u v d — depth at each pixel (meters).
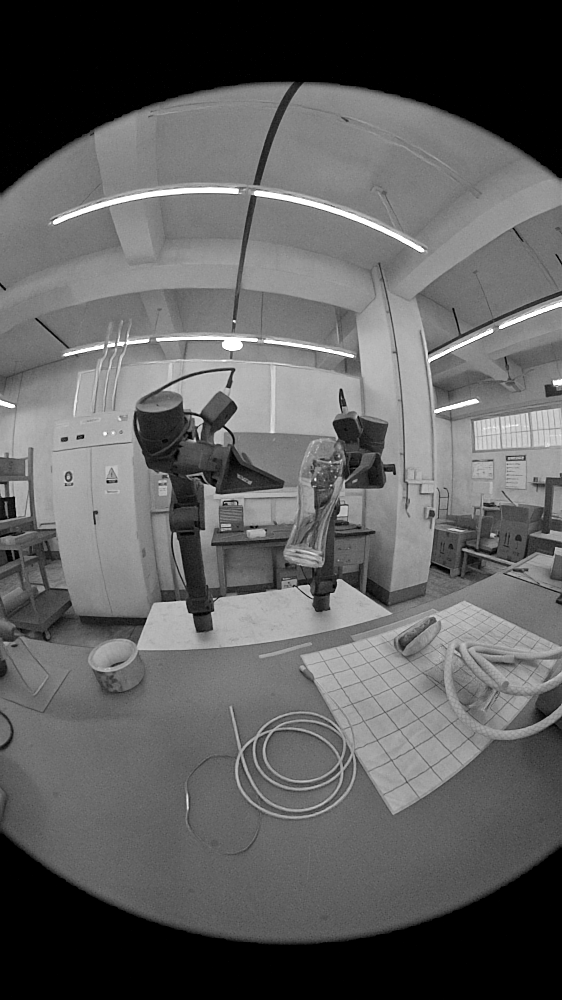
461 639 0.429
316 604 0.773
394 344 1.756
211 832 0.097
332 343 3.089
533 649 0.309
